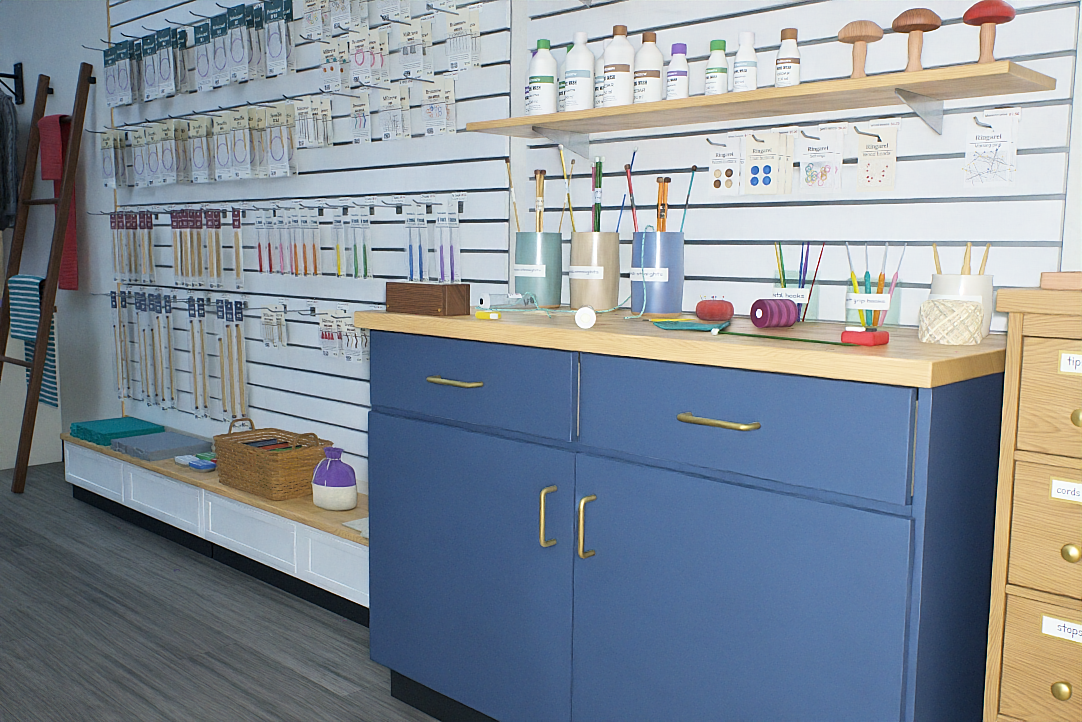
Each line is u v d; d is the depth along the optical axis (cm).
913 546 133.2
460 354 190.9
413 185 271.3
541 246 225.0
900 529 132.9
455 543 196.1
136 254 383.4
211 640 254.8
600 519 169.4
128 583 296.8
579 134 224.7
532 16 237.0
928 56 173.3
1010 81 152.1
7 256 490.9
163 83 348.3
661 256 201.7
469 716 206.1
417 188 270.2
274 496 290.4
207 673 235.3
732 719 153.8
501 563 187.3
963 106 169.9
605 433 167.2
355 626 265.1
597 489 169.4
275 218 319.7
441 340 194.5
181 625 264.6
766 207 197.2
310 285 308.9
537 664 182.7
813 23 187.5
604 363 166.2
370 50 271.0
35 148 433.8
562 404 173.5
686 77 192.0
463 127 255.9
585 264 214.1
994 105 167.4
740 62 181.5
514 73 244.6
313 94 302.4
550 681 180.7
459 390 191.9
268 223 318.1
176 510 329.7
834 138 180.5
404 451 205.1
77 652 246.6
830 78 186.5
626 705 168.5
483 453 188.5
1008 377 131.5
